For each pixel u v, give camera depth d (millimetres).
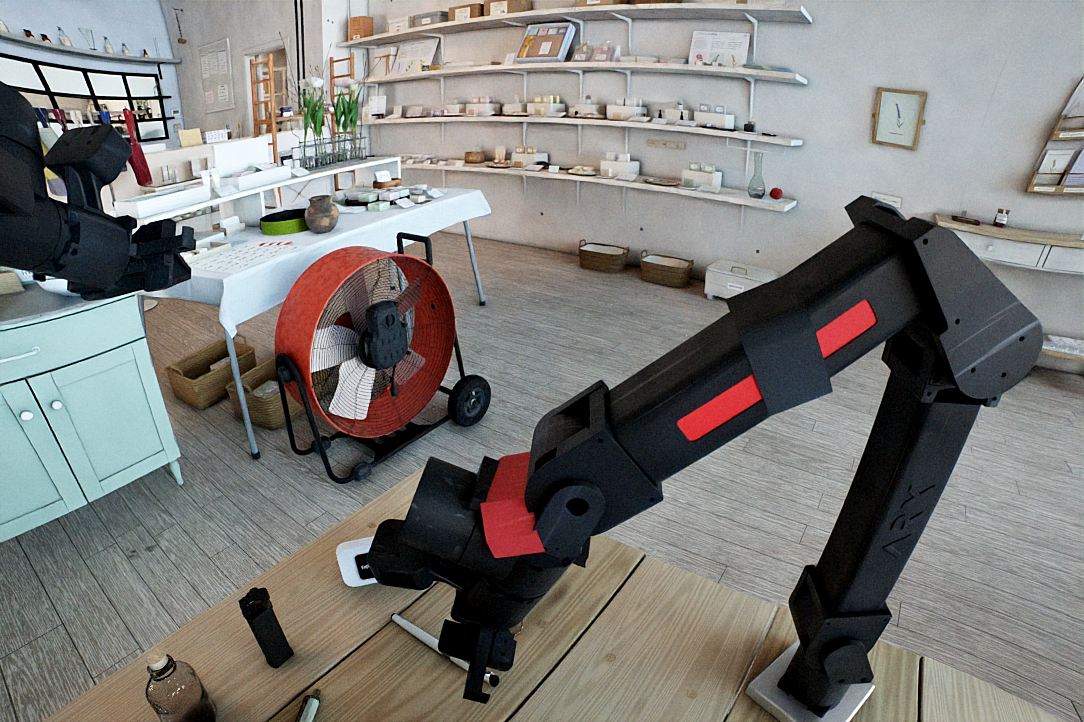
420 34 4398
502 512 335
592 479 317
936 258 235
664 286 3944
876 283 260
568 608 582
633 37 3641
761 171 3544
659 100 3743
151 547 1537
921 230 234
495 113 4447
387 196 2784
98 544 1523
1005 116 2583
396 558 393
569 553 335
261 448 2091
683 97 3637
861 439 2201
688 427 305
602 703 472
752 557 1624
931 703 443
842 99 3041
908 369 302
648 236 4216
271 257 1935
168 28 6150
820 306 269
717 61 3322
